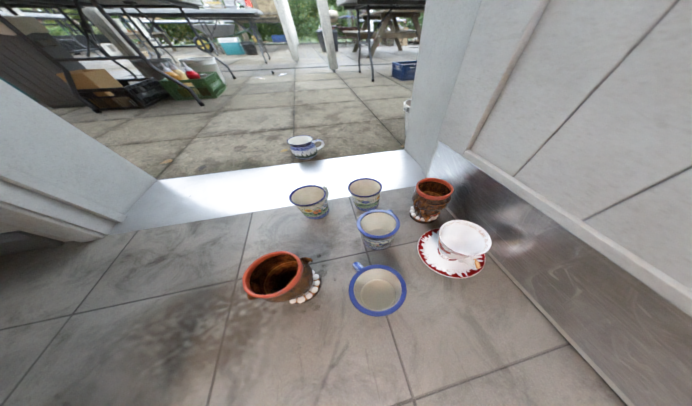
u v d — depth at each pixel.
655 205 0.204
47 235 0.488
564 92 0.244
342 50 4.865
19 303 0.405
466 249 0.451
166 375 0.318
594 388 0.303
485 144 0.386
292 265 0.382
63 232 0.476
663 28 0.168
